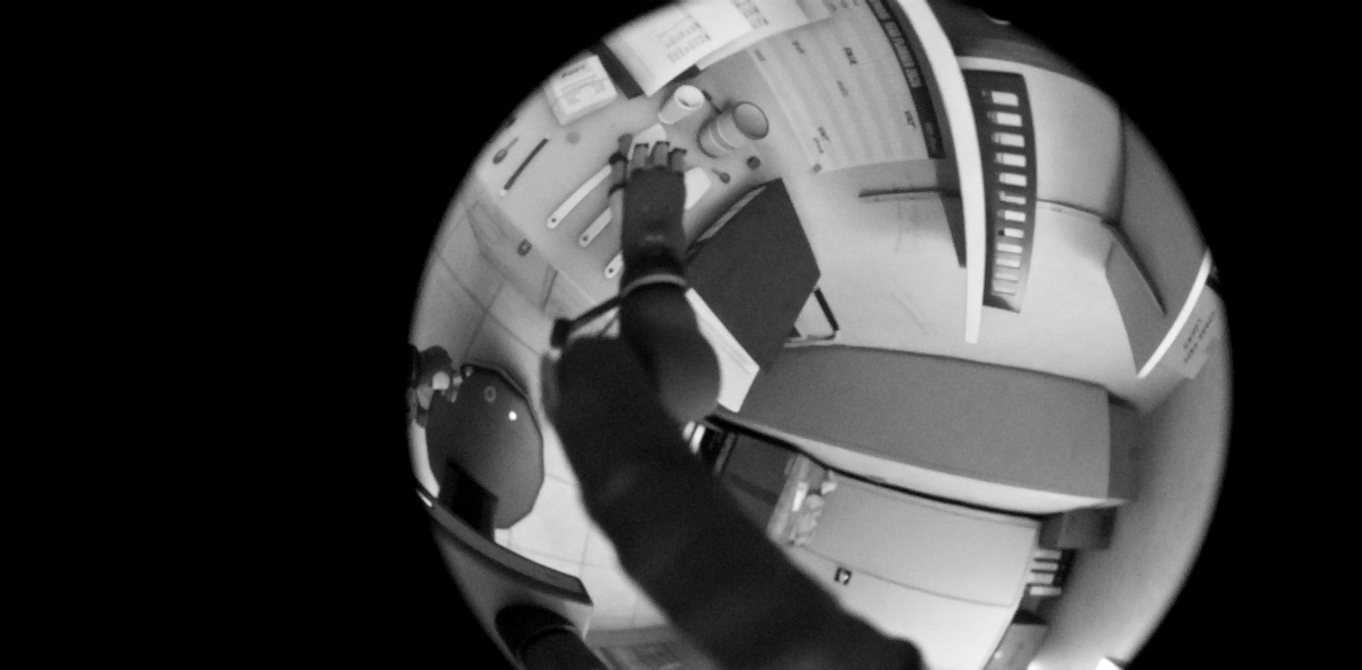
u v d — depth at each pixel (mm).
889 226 571
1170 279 102
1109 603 330
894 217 541
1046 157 230
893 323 909
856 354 1108
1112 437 548
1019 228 213
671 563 77
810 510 1245
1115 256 266
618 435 94
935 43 60
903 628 943
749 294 455
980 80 84
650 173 149
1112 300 376
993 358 838
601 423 94
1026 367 789
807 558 1319
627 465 88
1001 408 776
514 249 215
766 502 1076
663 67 131
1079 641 345
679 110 220
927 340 916
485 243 212
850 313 950
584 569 823
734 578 80
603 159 195
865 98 287
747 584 80
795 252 547
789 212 491
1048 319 571
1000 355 807
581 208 205
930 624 905
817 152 438
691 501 94
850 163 444
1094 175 182
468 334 329
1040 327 612
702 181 351
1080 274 396
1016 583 835
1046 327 598
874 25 113
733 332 442
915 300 768
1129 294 242
